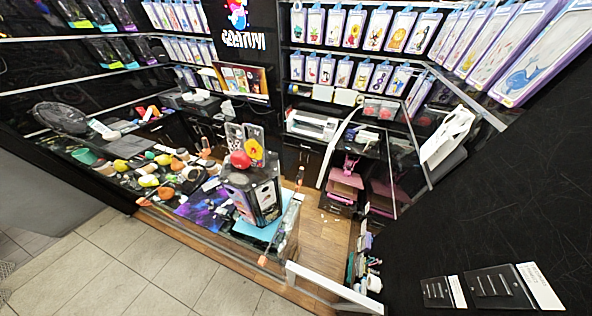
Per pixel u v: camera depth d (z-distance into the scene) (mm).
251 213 617
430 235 520
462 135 469
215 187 878
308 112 1635
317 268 1443
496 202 351
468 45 578
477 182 410
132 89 1615
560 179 264
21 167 1245
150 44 1651
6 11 969
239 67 1249
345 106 1447
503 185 347
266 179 517
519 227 299
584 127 255
